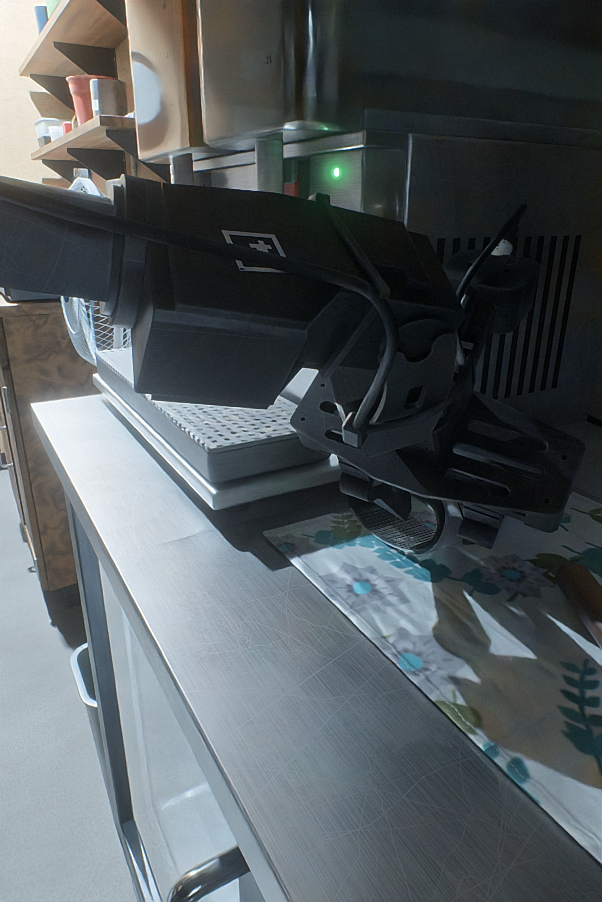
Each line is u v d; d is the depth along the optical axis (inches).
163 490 19.98
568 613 13.73
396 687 11.72
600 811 9.19
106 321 64.48
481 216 18.60
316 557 15.93
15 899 42.19
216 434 18.14
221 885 11.94
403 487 11.97
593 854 8.57
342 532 17.17
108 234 6.55
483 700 11.27
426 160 16.97
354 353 8.56
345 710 11.17
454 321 8.42
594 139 20.25
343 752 10.30
